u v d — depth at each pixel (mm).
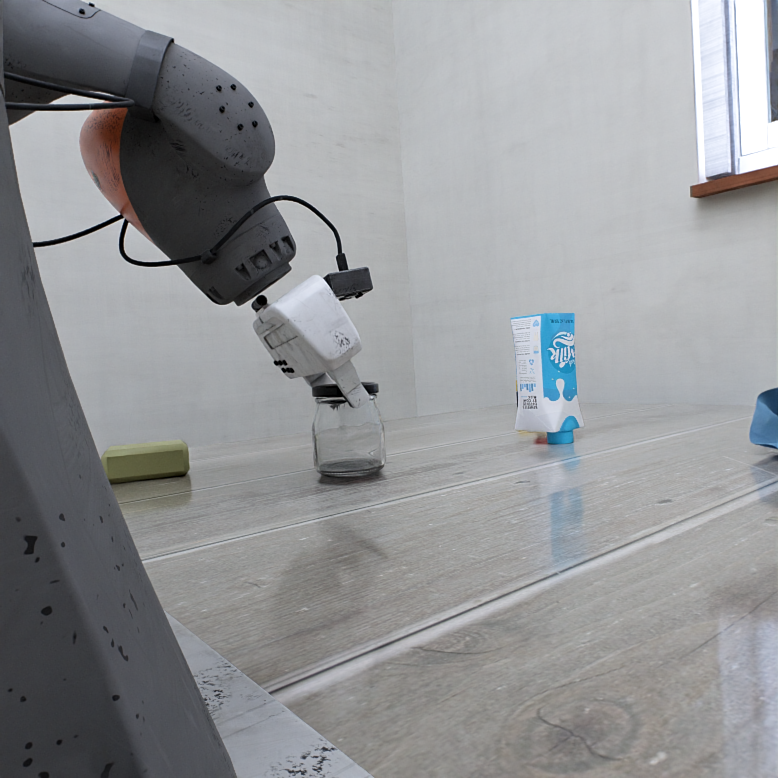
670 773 160
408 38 1706
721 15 1136
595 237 1324
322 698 206
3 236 107
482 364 1589
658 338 1236
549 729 181
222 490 576
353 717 194
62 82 453
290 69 1537
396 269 1746
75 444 114
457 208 1615
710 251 1149
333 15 1620
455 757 171
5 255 106
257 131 529
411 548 363
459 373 1652
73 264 1223
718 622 243
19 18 438
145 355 1309
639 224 1248
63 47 448
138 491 597
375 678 217
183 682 127
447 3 1591
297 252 1544
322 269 1590
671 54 1177
